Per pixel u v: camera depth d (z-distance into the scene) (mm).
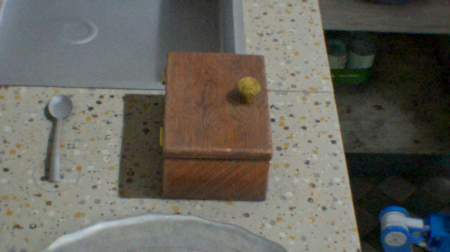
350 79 2114
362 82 2127
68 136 931
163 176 855
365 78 2120
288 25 1094
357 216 2013
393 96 2161
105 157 913
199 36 1334
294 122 968
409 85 2195
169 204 872
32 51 1285
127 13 1365
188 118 860
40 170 894
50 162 903
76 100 972
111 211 861
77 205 864
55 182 884
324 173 915
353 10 1809
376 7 1821
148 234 836
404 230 1660
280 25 1093
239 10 1108
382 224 1691
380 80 2202
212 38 1332
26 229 838
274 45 1064
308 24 1098
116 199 872
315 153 935
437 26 1787
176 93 885
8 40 1300
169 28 1344
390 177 2108
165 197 874
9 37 1305
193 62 921
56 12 1356
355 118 2096
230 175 853
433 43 2324
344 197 892
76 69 1262
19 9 1356
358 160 2072
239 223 859
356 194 2062
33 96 973
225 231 831
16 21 1334
